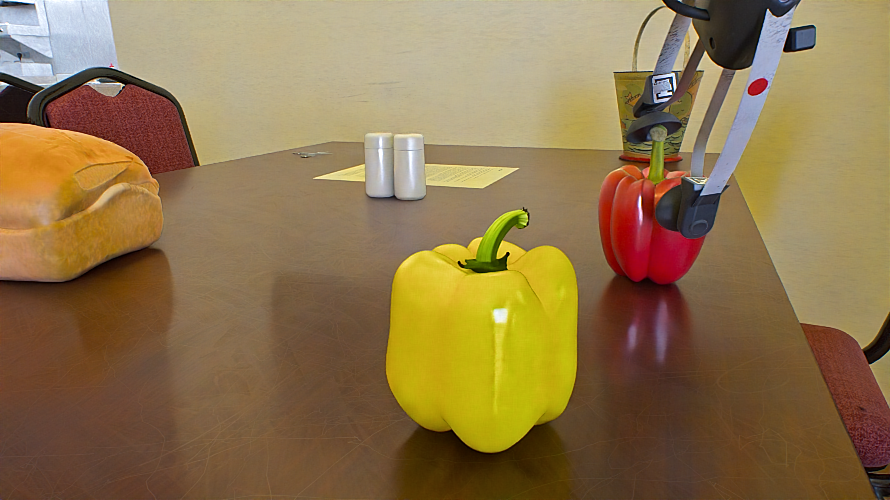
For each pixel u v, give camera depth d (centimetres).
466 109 168.0
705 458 24.8
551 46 154.7
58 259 45.6
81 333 38.0
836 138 136.5
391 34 170.4
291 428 27.3
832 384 84.3
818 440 25.9
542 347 23.1
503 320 22.2
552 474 23.9
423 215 69.5
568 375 24.6
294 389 30.8
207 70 198.2
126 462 25.0
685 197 36.9
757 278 46.6
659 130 42.2
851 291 143.9
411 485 23.4
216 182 94.0
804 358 33.4
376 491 23.1
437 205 74.9
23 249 45.1
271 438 26.6
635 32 146.3
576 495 22.7
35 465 24.9
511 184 88.9
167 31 200.1
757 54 27.9
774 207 145.2
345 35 175.9
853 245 141.1
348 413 28.5
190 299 43.7
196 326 38.9
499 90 163.0
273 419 28.1
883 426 76.2
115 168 51.2
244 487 23.4
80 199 47.1
